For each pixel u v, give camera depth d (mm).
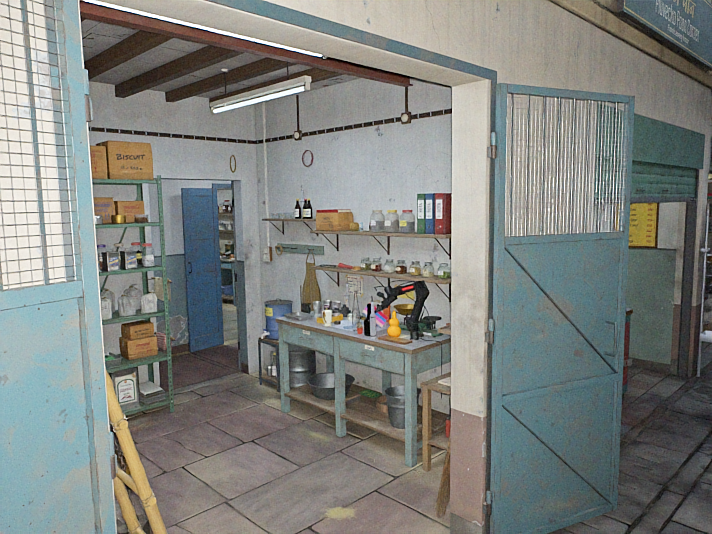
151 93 4951
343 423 4281
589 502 3089
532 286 2751
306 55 3507
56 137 1275
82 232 1273
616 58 3604
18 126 1225
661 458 3848
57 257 1301
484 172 2596
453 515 2925
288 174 5427
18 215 1238
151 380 5128
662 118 4347
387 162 4480
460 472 2865
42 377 1229
